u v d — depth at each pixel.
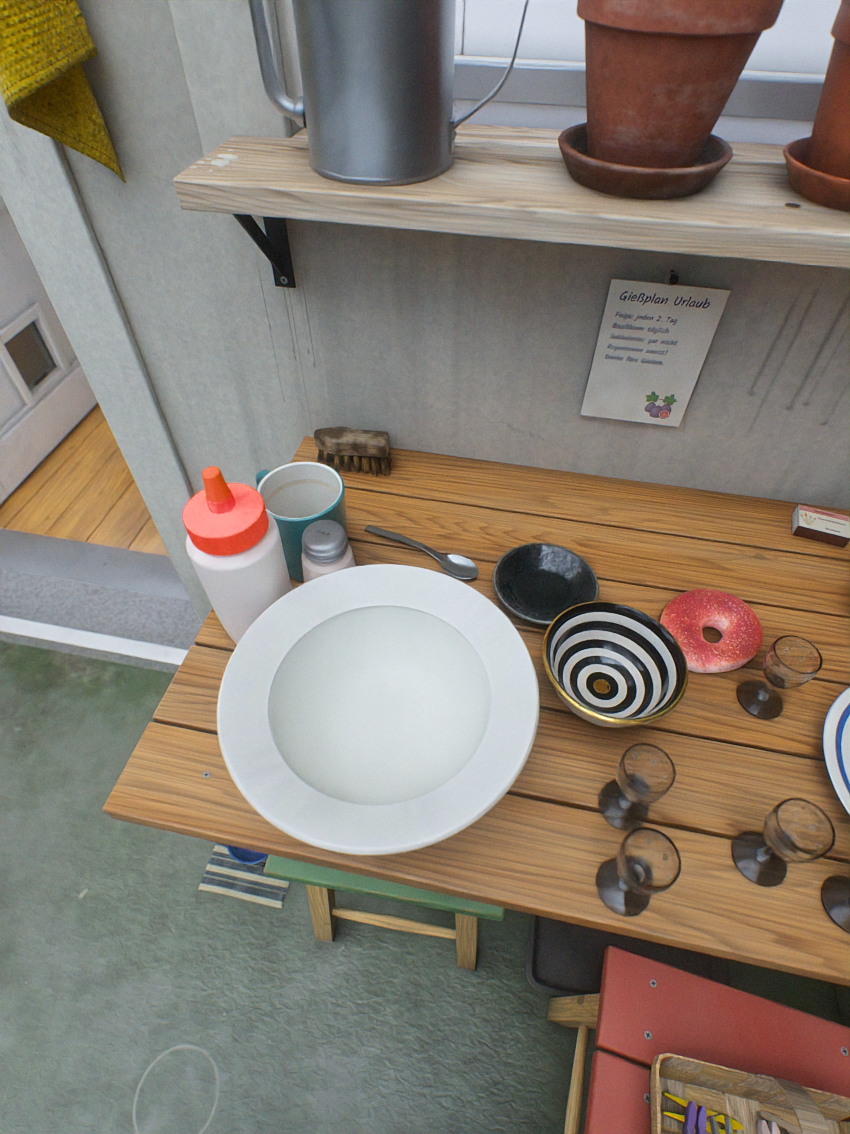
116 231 0.640
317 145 0.454
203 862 1.145
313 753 0.492
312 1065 0.954
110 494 1.801
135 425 0.827
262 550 0.479
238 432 0.815
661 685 0.523
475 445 0.753
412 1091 0.935
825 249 0.411
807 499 0.714
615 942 1.063
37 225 0.640
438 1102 0.927
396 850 0.385
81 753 1.282
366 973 1.033
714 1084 0.589
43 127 0.529
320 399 0.748
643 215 0.421
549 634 0.526
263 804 0.402
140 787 0.494
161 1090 0.933
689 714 0.540
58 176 0.598
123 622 1.501
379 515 0.700
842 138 0.409
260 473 0.616
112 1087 0.935
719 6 0.353
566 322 0.616
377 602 0.528
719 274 0.555
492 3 0.526
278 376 0.735
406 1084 0.940
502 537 0.678
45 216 0.631
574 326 0.617
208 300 0.679
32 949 1.052
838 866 0.459
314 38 0.402
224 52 0.496
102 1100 0.925
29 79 0.475
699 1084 0.598
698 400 0.650
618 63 0.393
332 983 1.024
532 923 1.057
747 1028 0.635
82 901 1.101
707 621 0.585
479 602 0.514
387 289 0.628
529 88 0.539
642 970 0.668
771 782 0.501
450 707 0.522
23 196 0.620
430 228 0.452
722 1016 0.642
